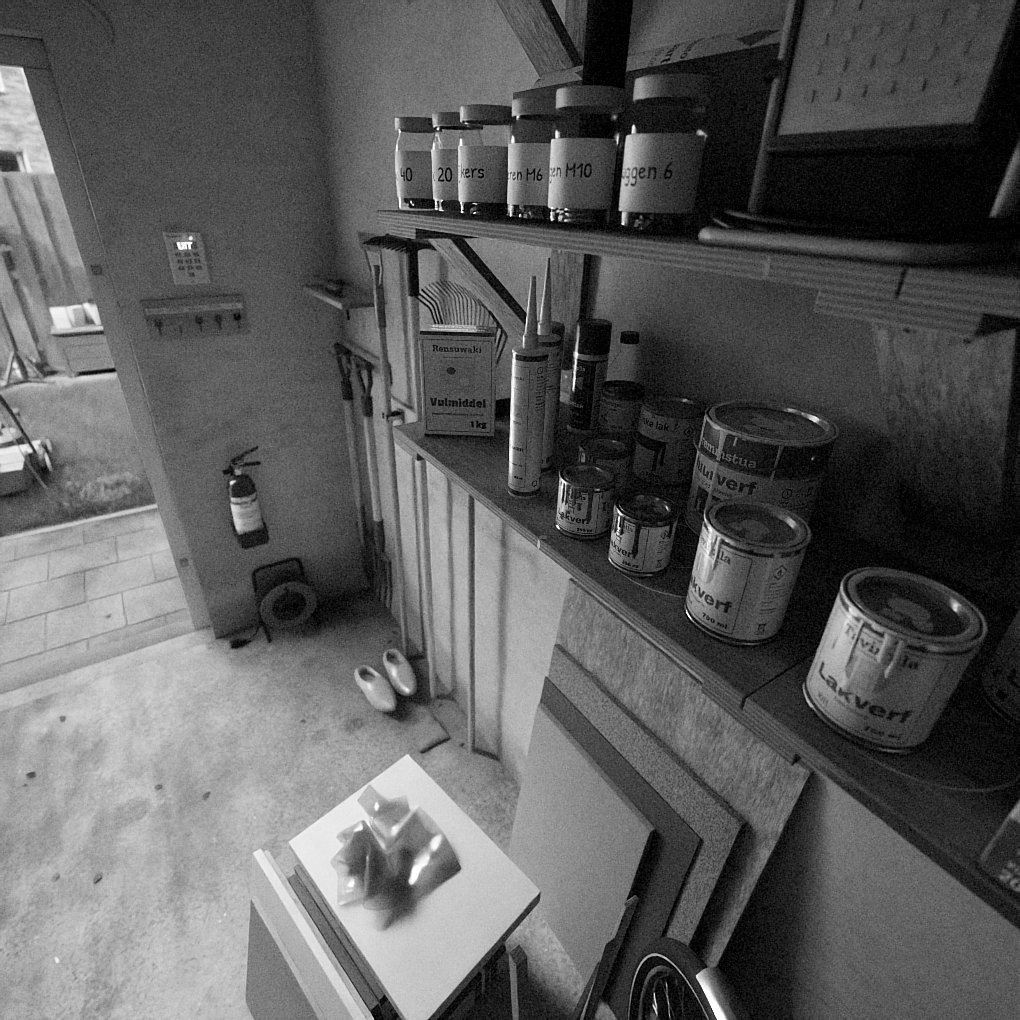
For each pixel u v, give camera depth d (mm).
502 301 1006
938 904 813
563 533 756
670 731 1167
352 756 2046
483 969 1406
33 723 2136
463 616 2006
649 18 847
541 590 1515
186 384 2074
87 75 1619
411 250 1391
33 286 5630
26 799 1876
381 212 900
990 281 306
